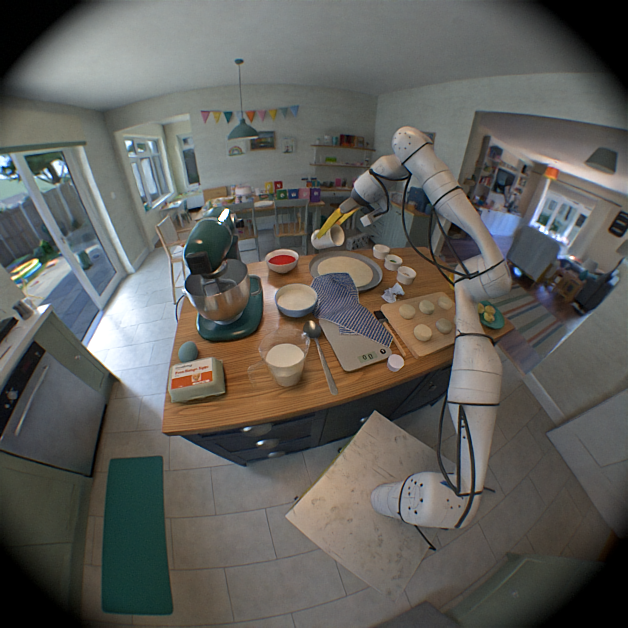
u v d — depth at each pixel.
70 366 0.890
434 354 0.621
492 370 0.254
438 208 0.344
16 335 0.572
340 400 0.525
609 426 0.583
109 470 0.876
